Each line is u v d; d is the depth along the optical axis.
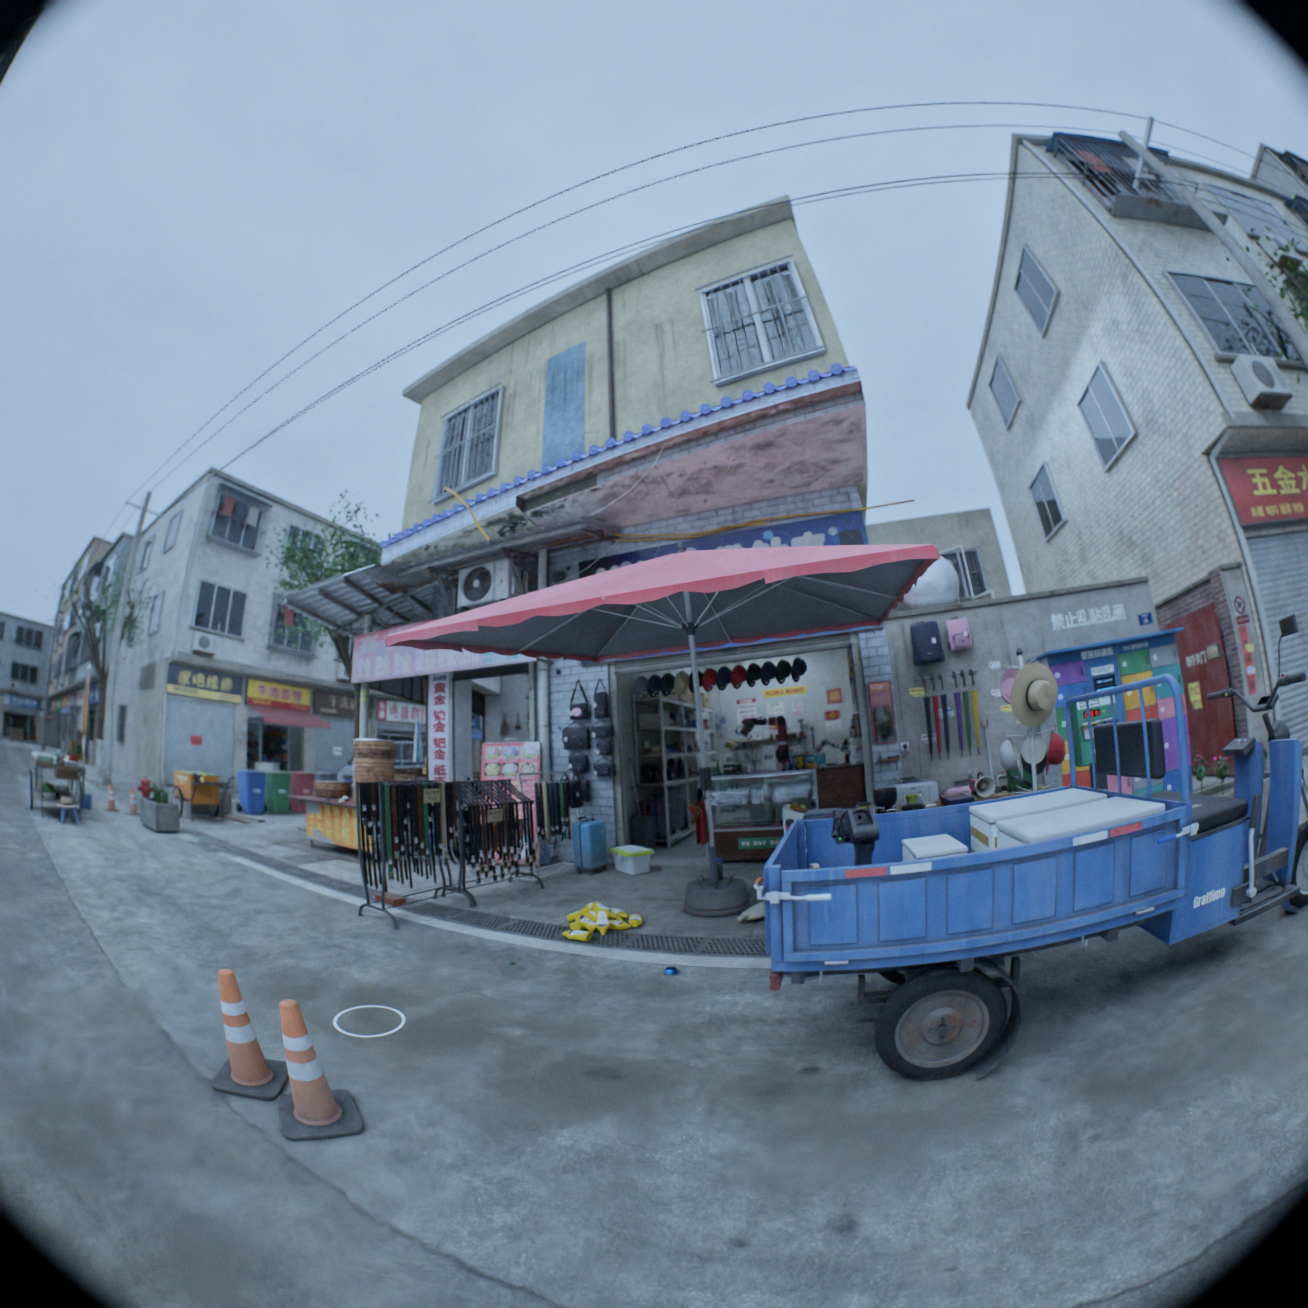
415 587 7.439
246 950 2.111
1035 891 1.102
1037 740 2.679
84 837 3.394
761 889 1.425
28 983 0.756
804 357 4.687
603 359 6.136
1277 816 0.943
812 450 4.843
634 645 5.433
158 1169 0.376
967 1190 0.569
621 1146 1.019
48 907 1.523
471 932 3.069
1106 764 1.562
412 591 7.298
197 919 2.351
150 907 2.267
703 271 5.631
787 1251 0.535
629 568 3.645
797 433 4.619
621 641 5.361
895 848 2.132
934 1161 0.725
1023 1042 1.128
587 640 4.947
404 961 2.434
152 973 1.445
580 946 2.872
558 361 6.571
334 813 5.448
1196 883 0.965
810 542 5.353
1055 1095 0.784
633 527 6.214
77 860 2.601
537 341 6.941
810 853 2.271
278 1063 1.138
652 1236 0.635
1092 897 1.021
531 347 6.978
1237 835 0.924
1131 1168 0.344
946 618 4.713
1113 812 1.184
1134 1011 0.975
